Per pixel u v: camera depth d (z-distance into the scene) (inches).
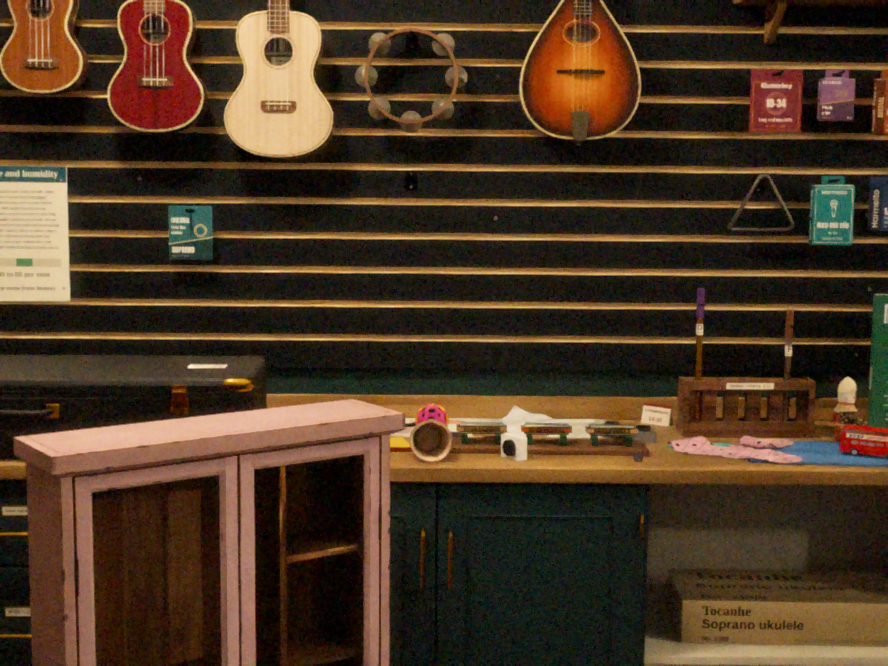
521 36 116.32
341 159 117.49
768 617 107.19
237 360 111.12
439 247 118.52
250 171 117.54
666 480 101.04
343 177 117.68
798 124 115.49
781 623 107.22
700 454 105.80
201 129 117.60
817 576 113.87
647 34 116.39
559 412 119.81
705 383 112.14
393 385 120.76
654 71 116.79
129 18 111.91
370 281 118.83
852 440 104.76
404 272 118.81
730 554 122.01
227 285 118.76
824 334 119.79
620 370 120.78
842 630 107.17
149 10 111.69
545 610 102.69
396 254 118.56
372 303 119.63
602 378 120.86
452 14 116.03
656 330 119.61
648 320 119.49
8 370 104.83
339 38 116.20
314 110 112.64
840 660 105.04
